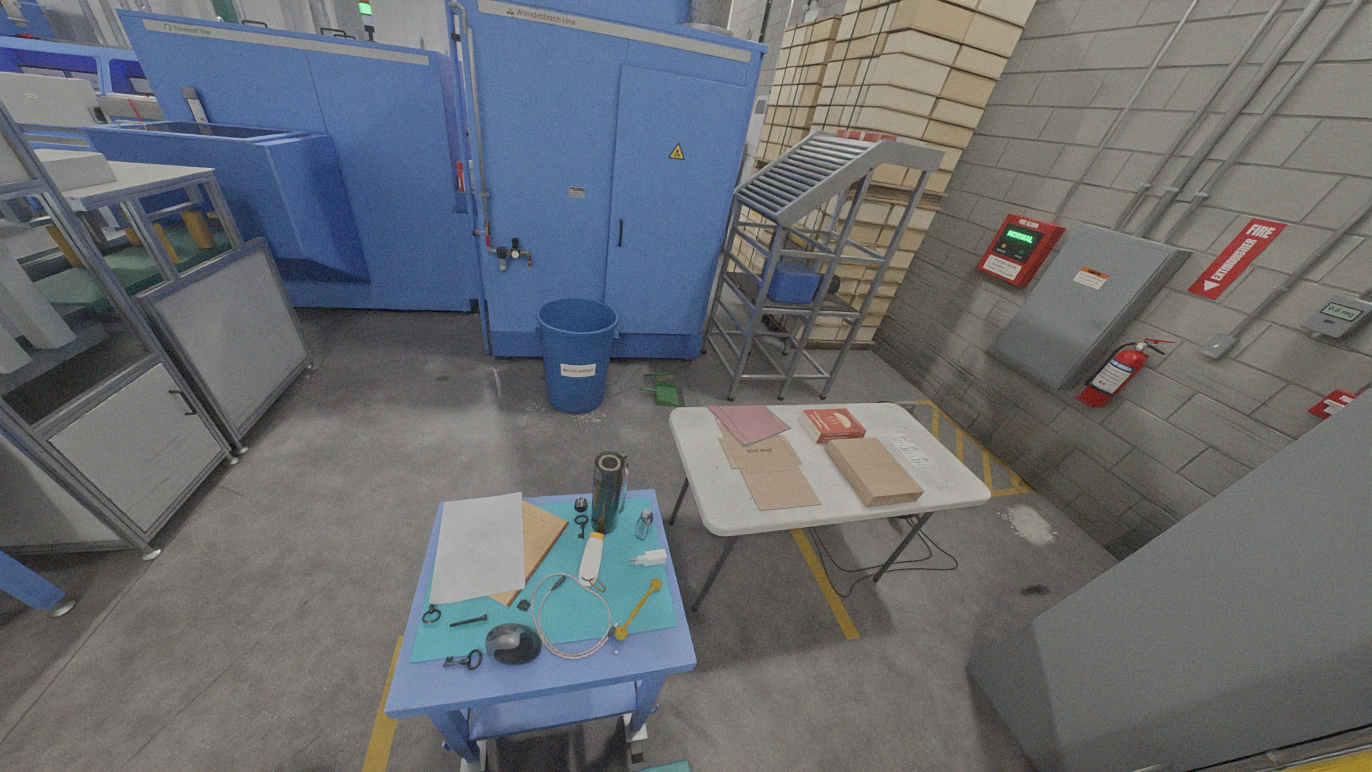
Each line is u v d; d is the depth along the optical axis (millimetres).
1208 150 1830
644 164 2373
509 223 2447
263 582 1545
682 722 1368
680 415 1636
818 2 4830
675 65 2119
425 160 2801
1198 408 1906
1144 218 2092
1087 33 2302
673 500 2189
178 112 2369
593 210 2497
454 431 2396
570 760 1244
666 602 937
